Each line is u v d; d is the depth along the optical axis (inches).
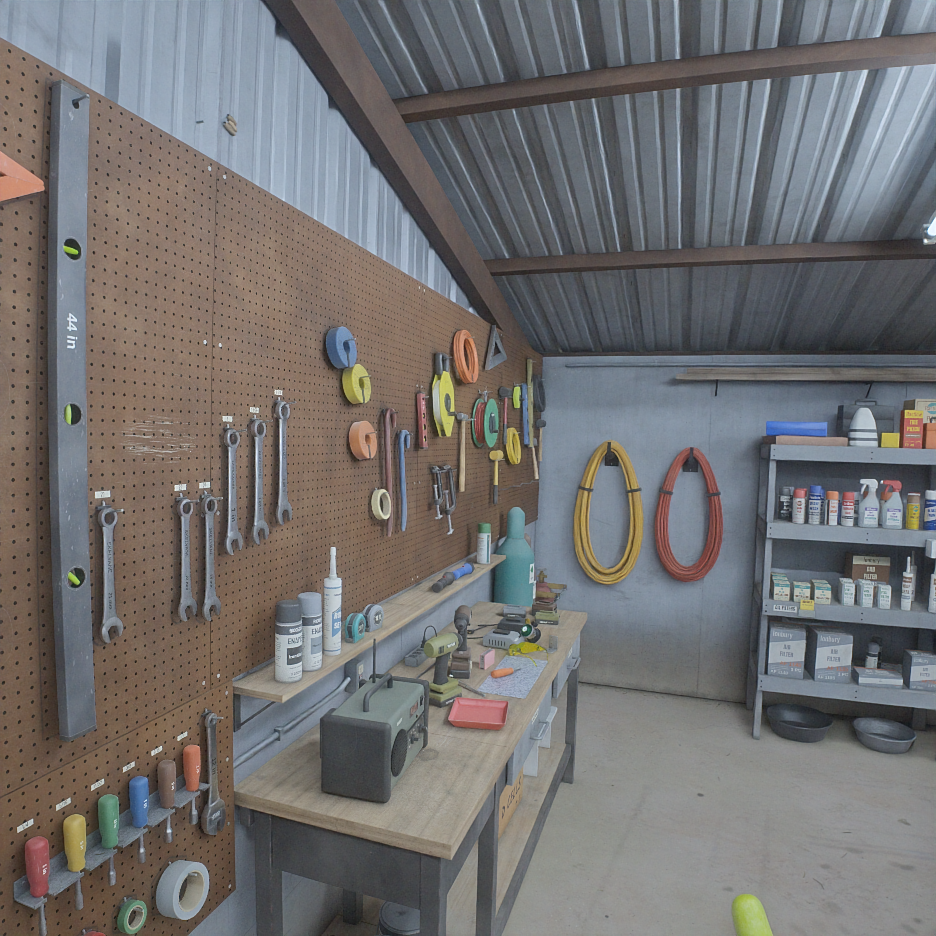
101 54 51.32
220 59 63.22
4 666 39.95
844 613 146.30
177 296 53.24
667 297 151.34
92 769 46.53
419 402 101.35
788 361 169.71
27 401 40.99
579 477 188.60
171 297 52.61
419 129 103.21
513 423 160.11
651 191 112.62
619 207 120.31
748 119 92.88
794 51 78.80
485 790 65.38
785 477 170.92
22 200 39.82
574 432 188.63
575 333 177.63
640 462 182.94
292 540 70.93
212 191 56.50
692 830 117.29
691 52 83.73
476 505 134.00
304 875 61.67
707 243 126.95
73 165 41.72
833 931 90.99
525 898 98.72
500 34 84.50
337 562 80.51
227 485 60.33
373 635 80.17
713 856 109.51
